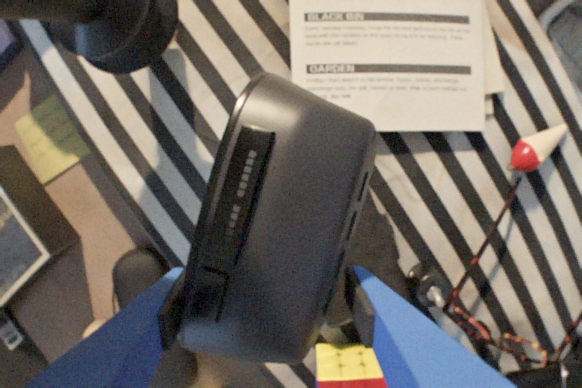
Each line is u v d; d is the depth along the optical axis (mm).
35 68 382
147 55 244
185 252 356
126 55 243
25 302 434
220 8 317
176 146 339
